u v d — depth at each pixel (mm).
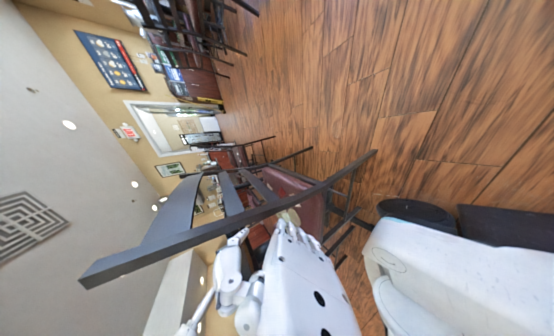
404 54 355
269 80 984
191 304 2001
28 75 1431
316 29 542
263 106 1224
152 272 2052
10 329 822
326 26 504
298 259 95
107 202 1765
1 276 858
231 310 68
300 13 580
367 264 393
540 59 223
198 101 2834
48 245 1107
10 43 1382
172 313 1738
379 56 400
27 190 1100
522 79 240
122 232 1813
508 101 258
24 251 980
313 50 586
